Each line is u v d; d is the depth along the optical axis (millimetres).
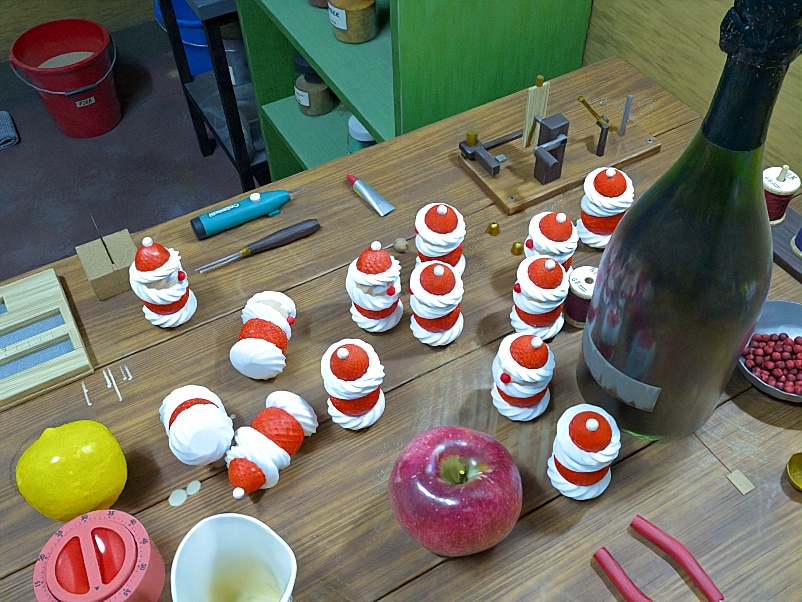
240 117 1767
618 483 610
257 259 774
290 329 681
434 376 678
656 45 929
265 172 2088
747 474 613
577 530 586
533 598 554
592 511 595
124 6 2312
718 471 615
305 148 1485
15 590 567
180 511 603
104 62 2085
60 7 2227
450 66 947
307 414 610
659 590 556
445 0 879
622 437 636
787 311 684
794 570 564
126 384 680
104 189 2056
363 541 584
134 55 2425
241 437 593
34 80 2043
